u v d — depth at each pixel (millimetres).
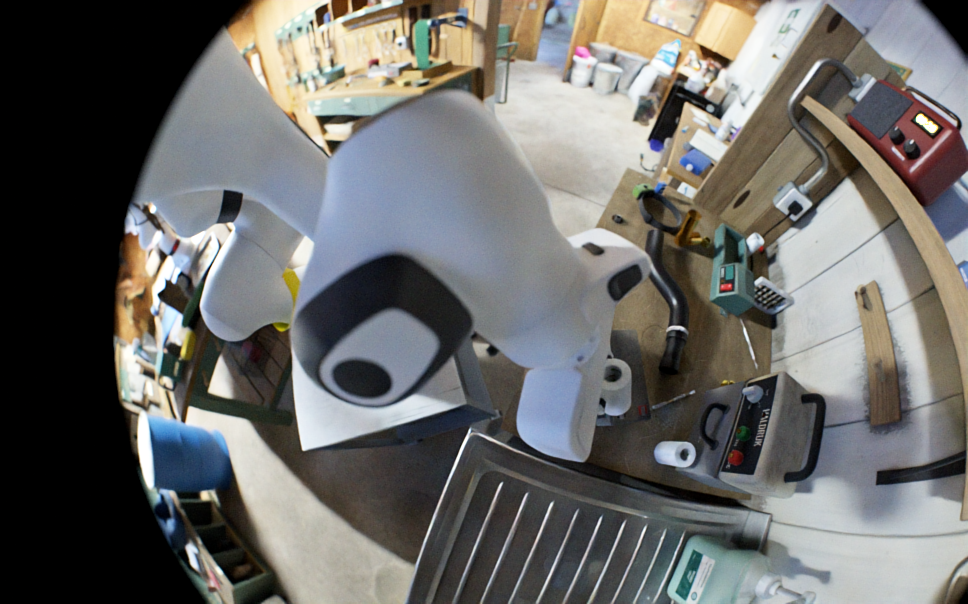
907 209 124
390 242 86
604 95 2957
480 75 1106
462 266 106
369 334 87
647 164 2313
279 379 746
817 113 288
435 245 95
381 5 428
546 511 365
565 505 375
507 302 134
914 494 120
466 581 280
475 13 709
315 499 743
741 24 1487
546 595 298
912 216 118
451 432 1123
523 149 2009
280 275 206
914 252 230
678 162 833
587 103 2699
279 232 180
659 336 549
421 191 79
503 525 340
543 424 192
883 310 288
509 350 167
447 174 80
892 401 223
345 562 650
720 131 1032
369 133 58
